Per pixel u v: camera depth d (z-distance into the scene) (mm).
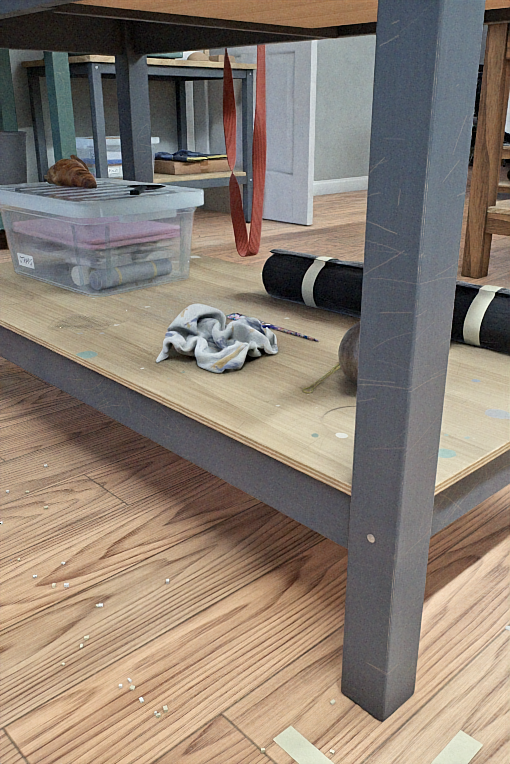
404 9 483
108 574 909
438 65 477
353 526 648
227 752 658
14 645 789
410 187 515
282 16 986
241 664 762
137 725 687
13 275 1451
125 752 658
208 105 3896
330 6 889
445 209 528
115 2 856
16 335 1132
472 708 706
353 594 672
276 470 727
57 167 1423
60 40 1501
